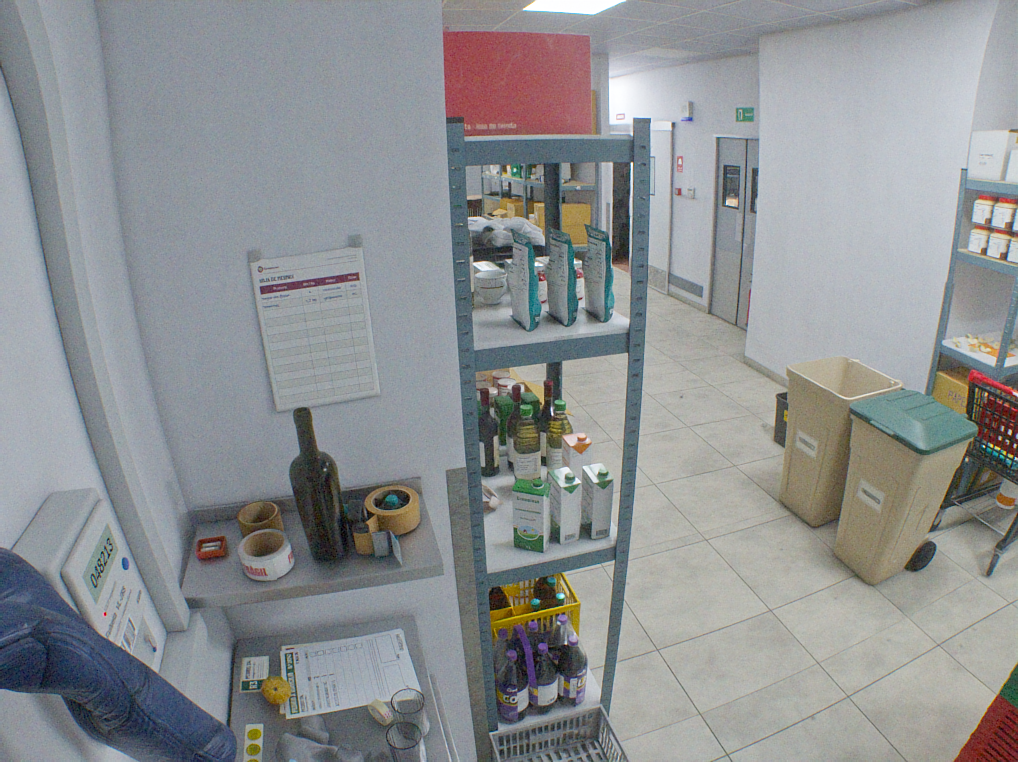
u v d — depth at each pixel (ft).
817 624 7.670
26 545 1.593
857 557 8.464
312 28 2.918
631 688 7.030
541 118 4.452
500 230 6.490
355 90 3.132
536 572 5.185
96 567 1.760
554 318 4.814
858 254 12.313
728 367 17.249
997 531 8.059
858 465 8.255
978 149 8.401
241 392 3.606
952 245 9.327
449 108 4.242
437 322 3.800
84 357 2.257
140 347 3.273
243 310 3.426
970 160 8.611
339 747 3.098
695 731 6.272
